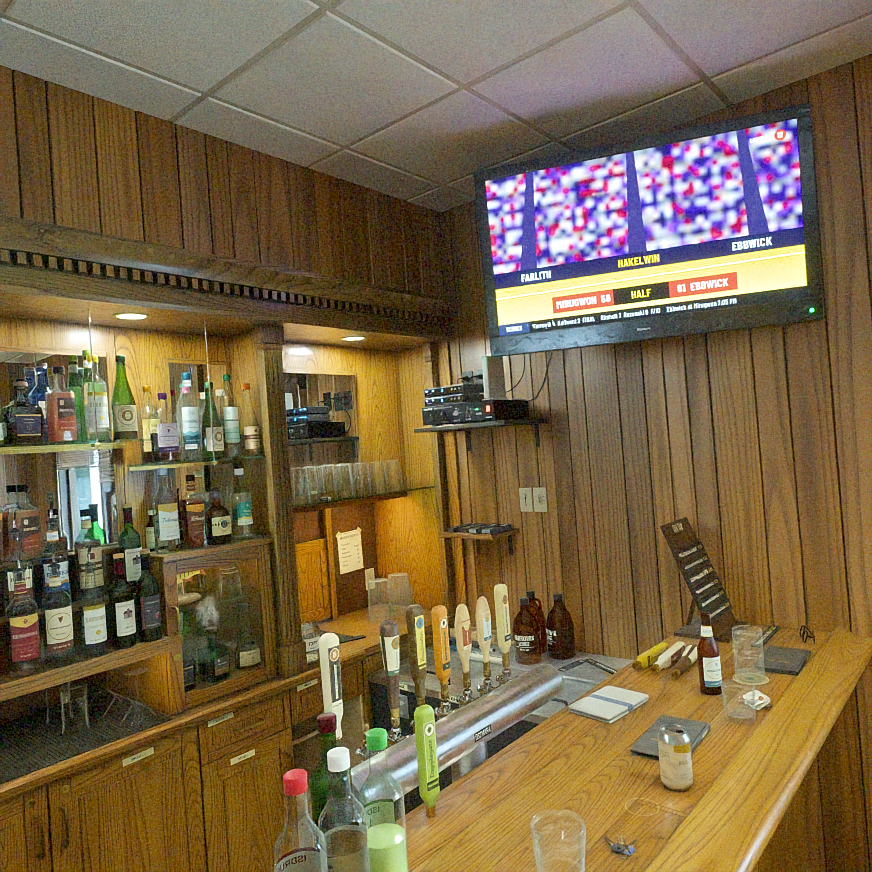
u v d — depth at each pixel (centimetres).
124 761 221.4
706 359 267.2
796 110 231.4
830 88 236.1
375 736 112.6
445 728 159.8
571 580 310.3
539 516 320.2
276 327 276.9
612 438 294.5
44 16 179.7
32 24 182.6
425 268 340.5
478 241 337.3
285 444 277.1
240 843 251.6
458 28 197.9
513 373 326.8
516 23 197.5
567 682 274.4
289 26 191.3
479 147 278.8
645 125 269.7
